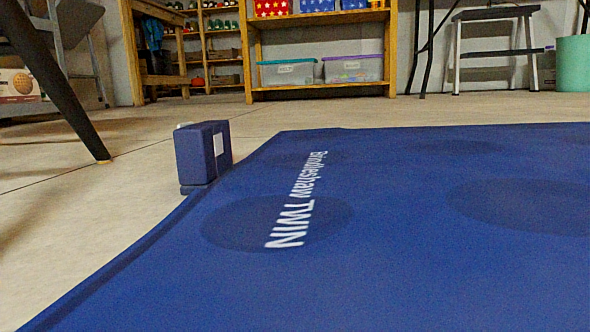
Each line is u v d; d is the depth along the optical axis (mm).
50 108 1659
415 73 2440
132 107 2697
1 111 1424
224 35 5603
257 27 2405
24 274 249
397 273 205
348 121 1069
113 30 2675
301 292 201
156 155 675
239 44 5602
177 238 291
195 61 5400
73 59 2377
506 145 498
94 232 318
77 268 254
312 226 293
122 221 341
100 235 310
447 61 2313
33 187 485
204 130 398
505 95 1890
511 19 2283
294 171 485
